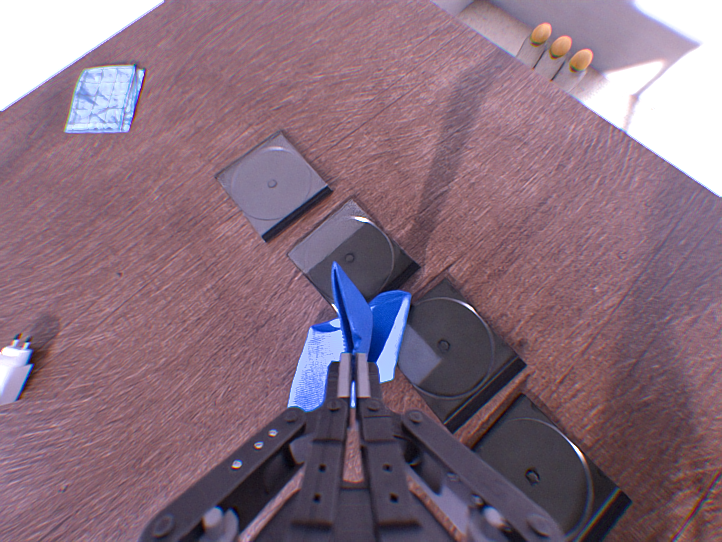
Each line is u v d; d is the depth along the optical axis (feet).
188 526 0.256
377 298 1.133
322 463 0.299
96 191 1.398
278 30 1.585
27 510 1.065
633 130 3.889
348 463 1.036
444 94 1.408
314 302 1.191
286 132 1.412
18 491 1.083
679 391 1.025
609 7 3.623
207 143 1.426
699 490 0.950
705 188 1.205
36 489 1.081
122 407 1.135
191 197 1.355
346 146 1.370
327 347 1.114
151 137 1.458
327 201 1.303
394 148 1.350
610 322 1.097
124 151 1.447
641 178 1.234
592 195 1.229
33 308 1.265
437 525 0.265
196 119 1.468
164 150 1.433
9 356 1.151
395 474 0.290
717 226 1.162
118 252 1.307
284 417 0.375
